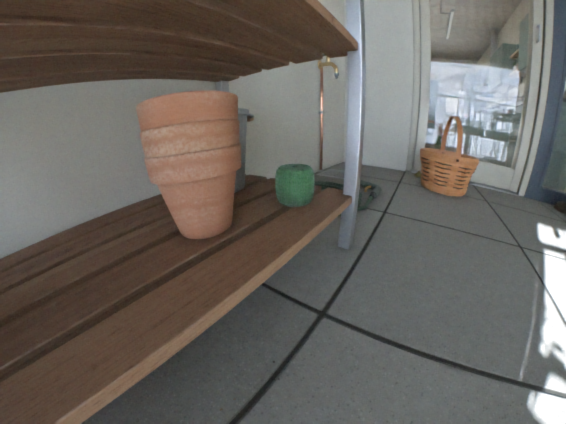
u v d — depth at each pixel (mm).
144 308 160
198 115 196
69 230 303
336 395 196
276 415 176
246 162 766
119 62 241
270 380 218
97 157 352
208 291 188
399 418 157
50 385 72
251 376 222
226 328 293
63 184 300
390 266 422
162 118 185
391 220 630
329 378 218
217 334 282
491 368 176
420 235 535
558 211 656
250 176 612
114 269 208
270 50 323
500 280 326
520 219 593
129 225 323
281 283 392
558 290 250
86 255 230
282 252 251
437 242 495
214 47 281
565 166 1044
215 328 292
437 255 442
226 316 316
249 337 280
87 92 290
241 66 417
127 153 412
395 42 1014
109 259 226
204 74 438
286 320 311
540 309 229
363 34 298
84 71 223
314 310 328
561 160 1059
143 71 319
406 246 489
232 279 206
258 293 368
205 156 217
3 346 78
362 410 174
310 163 1172
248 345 267
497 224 567
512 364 168
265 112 776
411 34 932
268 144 842
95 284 179
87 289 170
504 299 278
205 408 177
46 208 275
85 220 356
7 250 210
